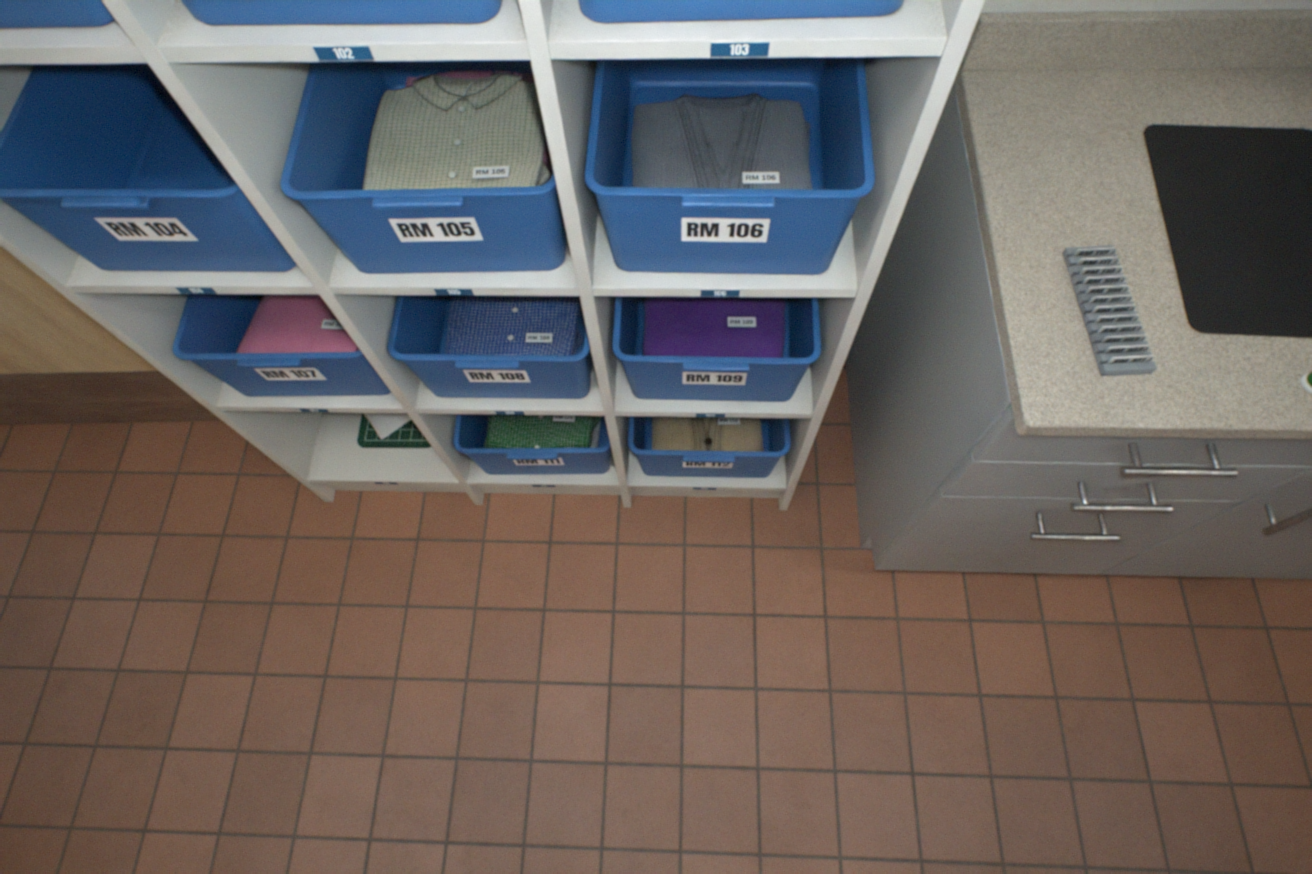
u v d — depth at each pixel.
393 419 1.703
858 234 0.974
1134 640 1.614
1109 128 1.065
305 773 1.568
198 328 1.249
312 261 0.962
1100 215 1.006
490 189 0.842
